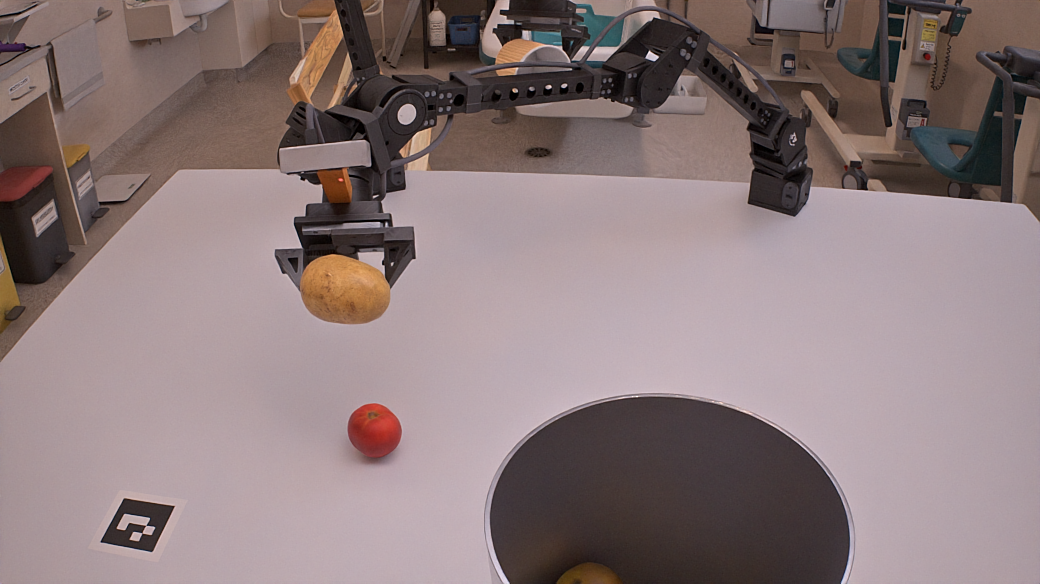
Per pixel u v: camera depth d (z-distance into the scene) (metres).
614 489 0.616
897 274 1.264
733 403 1.011
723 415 0.565
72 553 0.797
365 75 1.409
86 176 3.342
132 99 4.201
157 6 3.964
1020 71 2.232
